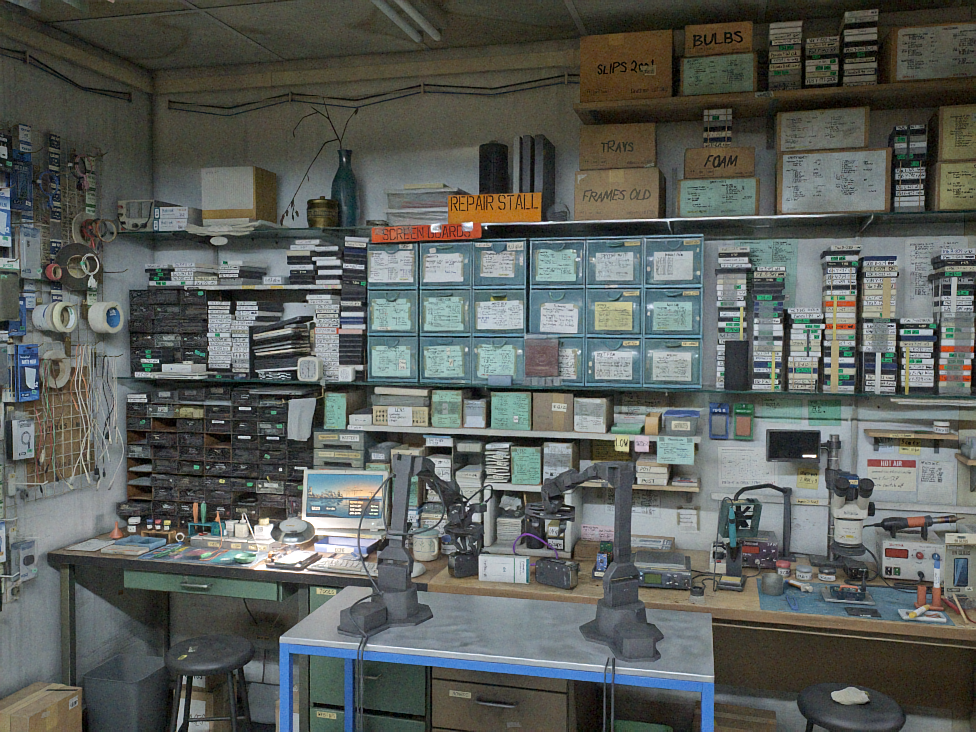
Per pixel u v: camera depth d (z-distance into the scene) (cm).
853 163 279.6
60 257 317.6
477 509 290.7
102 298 344.1
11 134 301.7
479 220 309.6
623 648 218.9
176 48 342.9
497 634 236.5
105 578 350.5
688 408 323.1
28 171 298.0
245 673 374.0
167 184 373.9
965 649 298.3
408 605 246.5
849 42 281.1
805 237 310.6
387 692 288.8
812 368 291.4
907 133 278.2
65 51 321.3
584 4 293.3
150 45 339.4
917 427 303.9
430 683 287.1
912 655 302.5
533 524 272.9
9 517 303.3
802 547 315.0
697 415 297.8
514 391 334.7
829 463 304.3
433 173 344.1
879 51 293.9
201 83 364.6
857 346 297.4
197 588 305.2
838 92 279.6
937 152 277.1
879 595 270.5
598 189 301.0
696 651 225.0
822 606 259.5
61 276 318.0
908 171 279.3
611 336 304.1
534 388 306.7
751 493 318.7
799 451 299.2
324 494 319.4
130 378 347.6
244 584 300.5
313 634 236.1
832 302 291.2
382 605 243.0
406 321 322.7
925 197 286.9
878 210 278.2
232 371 346.9
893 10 299.0
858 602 261.4
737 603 262.4
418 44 306.6
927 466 303.5
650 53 294.8
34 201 311.7
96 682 323.3
